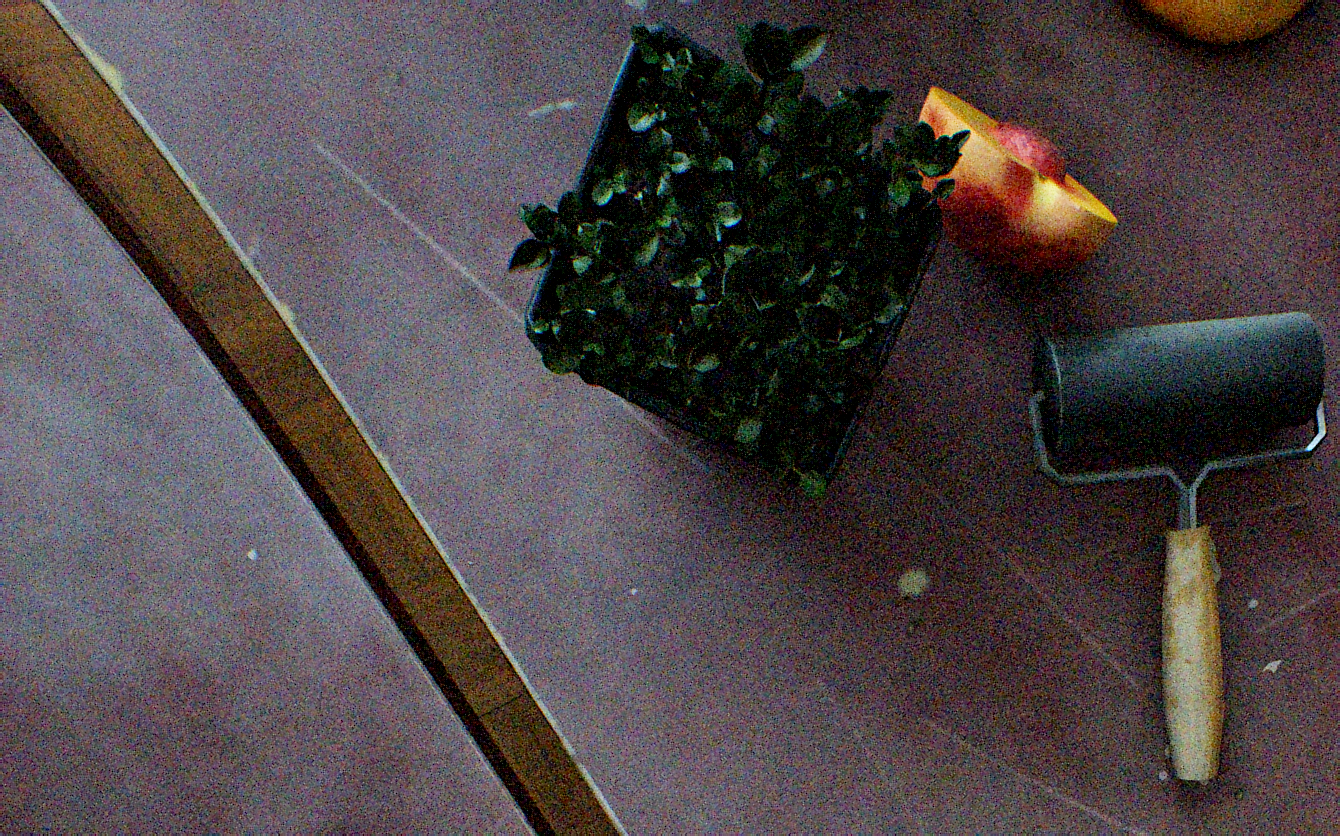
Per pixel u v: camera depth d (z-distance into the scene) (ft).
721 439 1.233
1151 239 1.612
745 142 1.197
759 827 1.654
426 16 1.391
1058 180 1.420
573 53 1.425
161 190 3.450
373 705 1.455
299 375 3.588
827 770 1.659
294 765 1.450
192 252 3.485
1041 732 1.718
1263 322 1.566
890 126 1.513
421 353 1.449
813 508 1.584
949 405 1.596
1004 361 1.601
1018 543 1.654
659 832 1.625
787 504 1.575
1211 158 1.609
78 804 1.412
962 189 1.385
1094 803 1.759
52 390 1.333
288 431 3.609
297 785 1.455
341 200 1.404
